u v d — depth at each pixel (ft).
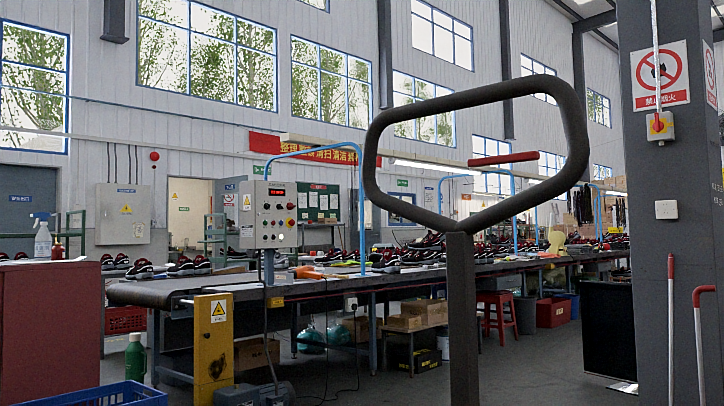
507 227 50.689
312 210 33.513
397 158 15.107
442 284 19.997
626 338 11.032
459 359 2.523
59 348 8.283
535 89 2.329
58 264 8.350
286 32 32.994
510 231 49.124
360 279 11.232
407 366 12.778
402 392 11.139
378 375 12.544
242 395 8.055
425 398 10.696
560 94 2.234
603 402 10.211
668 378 7.965
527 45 58.731
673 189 8.014
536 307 18.546
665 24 8.175
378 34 39.505
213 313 8.365
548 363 13.357
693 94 7.880
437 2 45.883
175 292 9.194
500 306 15.662
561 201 62.861
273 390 8.565
